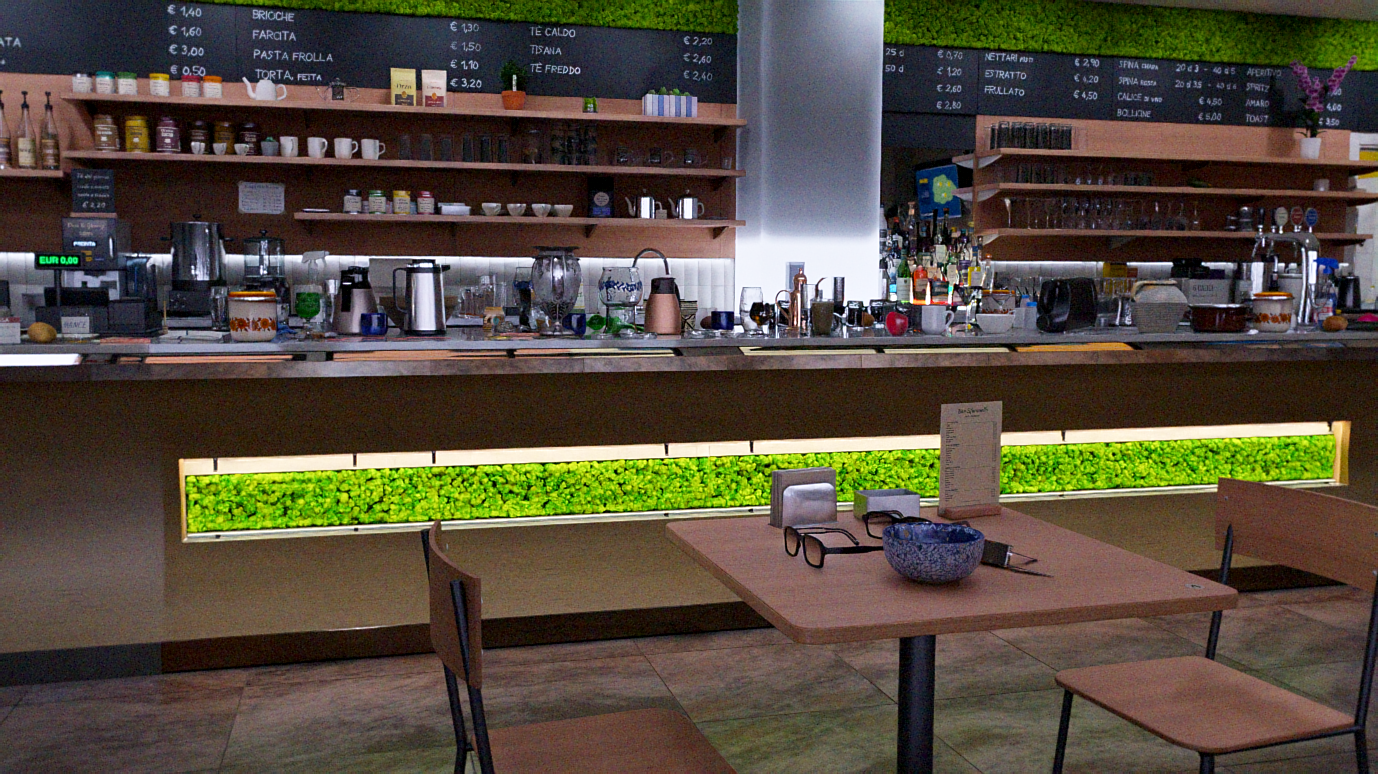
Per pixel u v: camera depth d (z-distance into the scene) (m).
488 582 3.908
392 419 3.817
